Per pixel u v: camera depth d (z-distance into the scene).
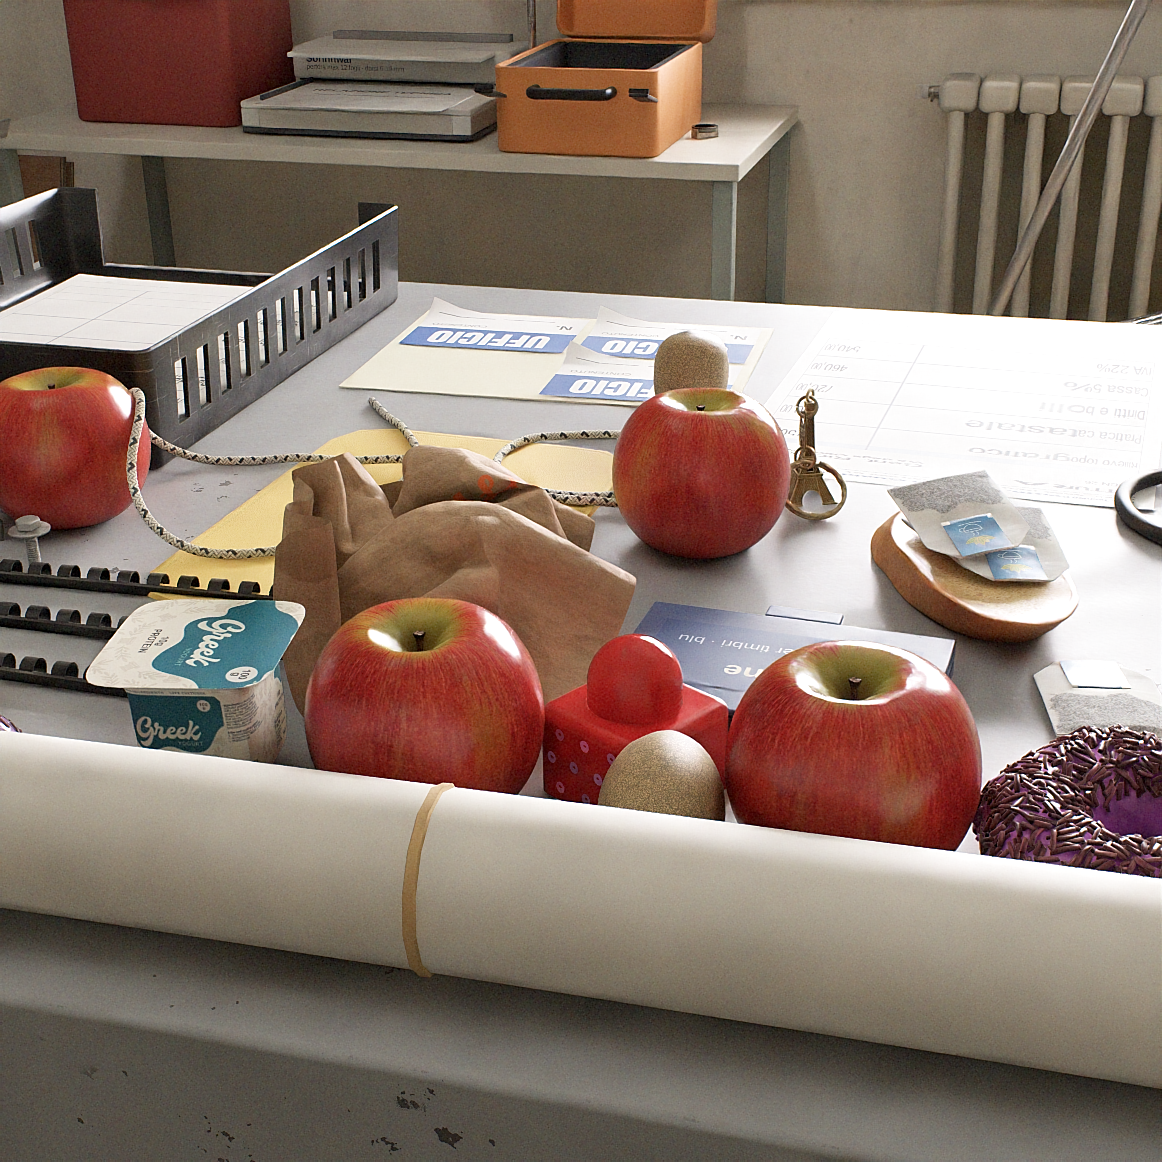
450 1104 0.468
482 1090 0.463
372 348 1.077
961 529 0.714
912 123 2.825
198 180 3.214
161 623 0.603
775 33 2.827
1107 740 0.542
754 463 0.742
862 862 0.461
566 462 0.880
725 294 2.495
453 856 0.476
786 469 0.759
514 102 2.468
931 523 0.721
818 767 0.504
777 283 2.930
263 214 3.206
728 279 2.485
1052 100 2.629
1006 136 2.793
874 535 0.788
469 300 1.176
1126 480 0.830
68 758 0.517
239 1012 0.490
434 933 0.477
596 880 0.466
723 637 0.667
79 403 0.786
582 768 0.576
